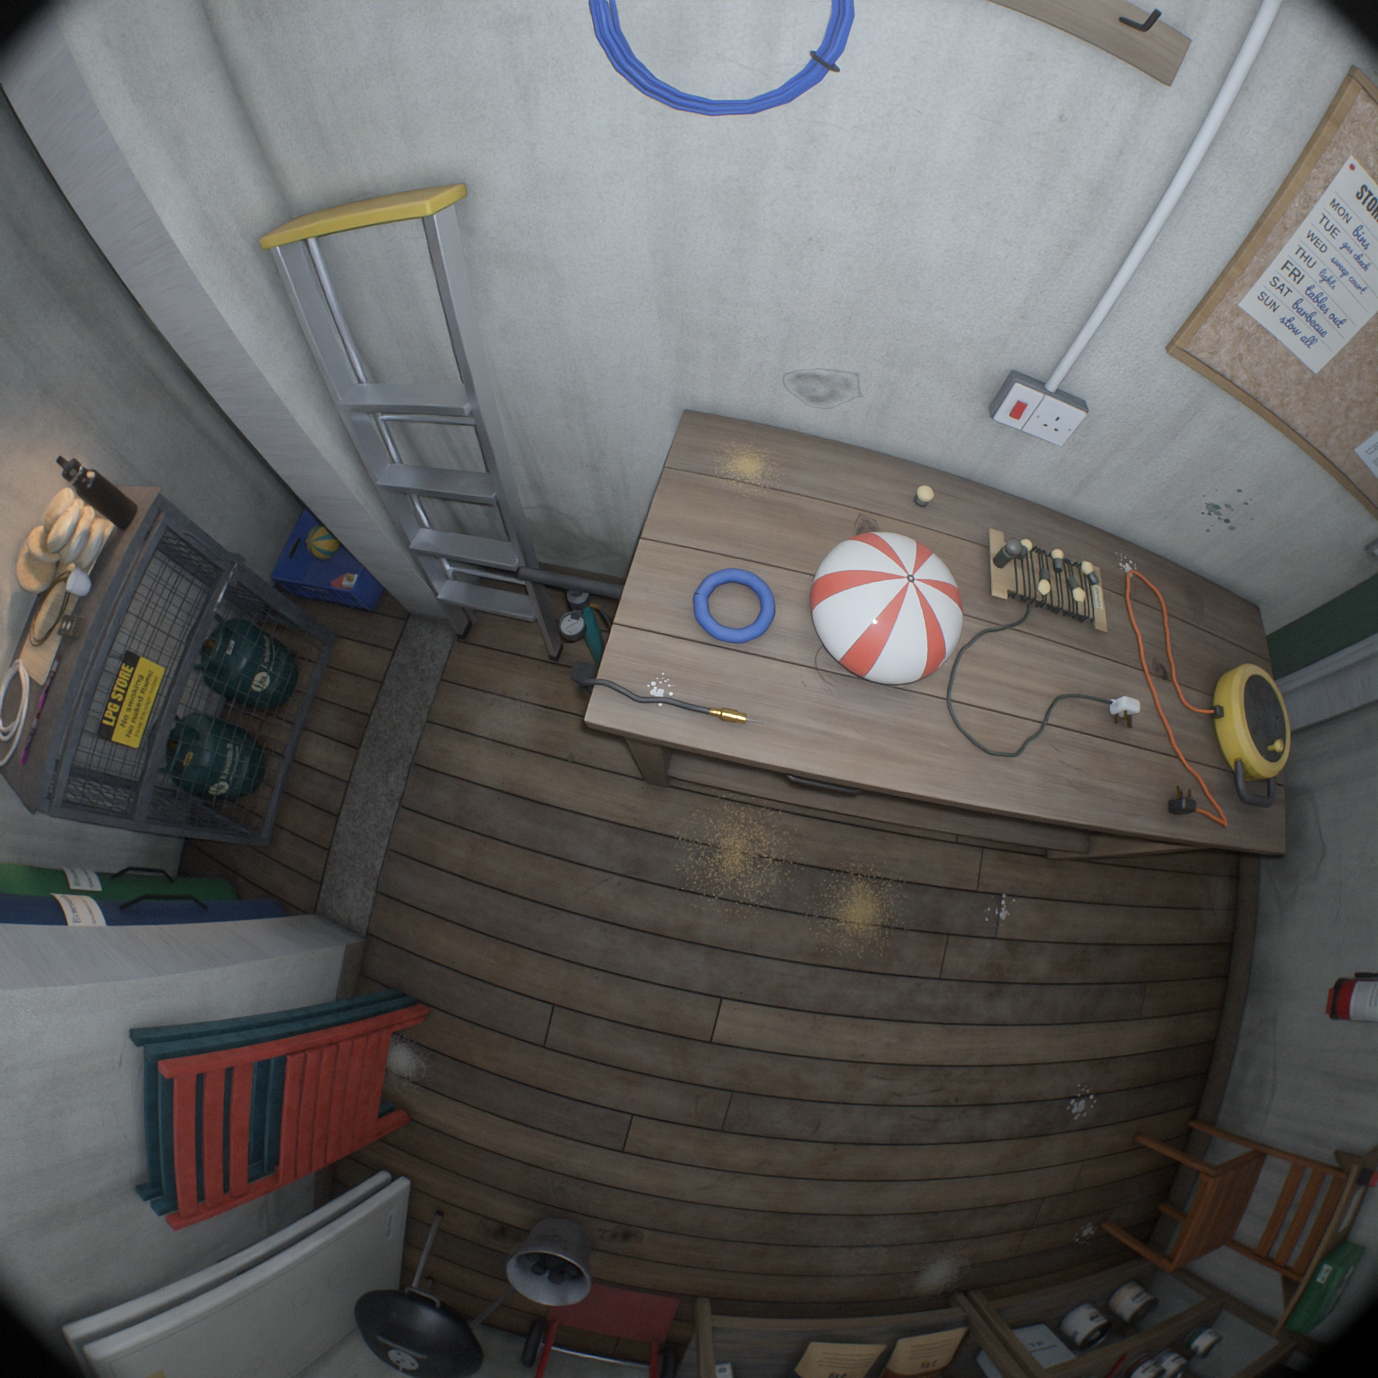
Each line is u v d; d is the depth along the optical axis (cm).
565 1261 96.4
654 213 56.2
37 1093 23.8
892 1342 76.2
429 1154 112.6
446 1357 51.8
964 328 61.4
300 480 98.7
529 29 30.6
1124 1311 58.5
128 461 94.9
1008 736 73.1
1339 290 22.5
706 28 30.3
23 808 71.8
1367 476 40.1
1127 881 143.6
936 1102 121.8
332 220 48.9
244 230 47.2
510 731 159.4
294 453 88.4
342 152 44.6
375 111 39.1
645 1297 95.8
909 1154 115.7
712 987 136.0
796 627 78.1
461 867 145.2
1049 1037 126.9
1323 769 109.7
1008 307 55.3
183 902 96.1
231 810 146.2
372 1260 80.4
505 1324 87.3
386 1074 121.2
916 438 85.0
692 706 72.8
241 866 140.0
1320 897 95.8
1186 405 54.7
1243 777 65.8
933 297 58.5
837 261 57.9
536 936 139.6
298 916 128.5
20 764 58.8
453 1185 109.2
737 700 74.3
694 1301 95.9
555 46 33.1
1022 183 38.2
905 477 88.5
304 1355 39.4
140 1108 44.5
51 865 80.3
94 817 72.7
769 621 76.4
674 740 72.3
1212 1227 56.1
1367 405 31.3
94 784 99.9
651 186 52.2
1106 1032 125.4
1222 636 80.6
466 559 123.1
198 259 42.3
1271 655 126.7
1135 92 20.7
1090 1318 61.7
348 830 146.9
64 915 54.8
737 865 147.8
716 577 78.2
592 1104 123.0
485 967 135.7
